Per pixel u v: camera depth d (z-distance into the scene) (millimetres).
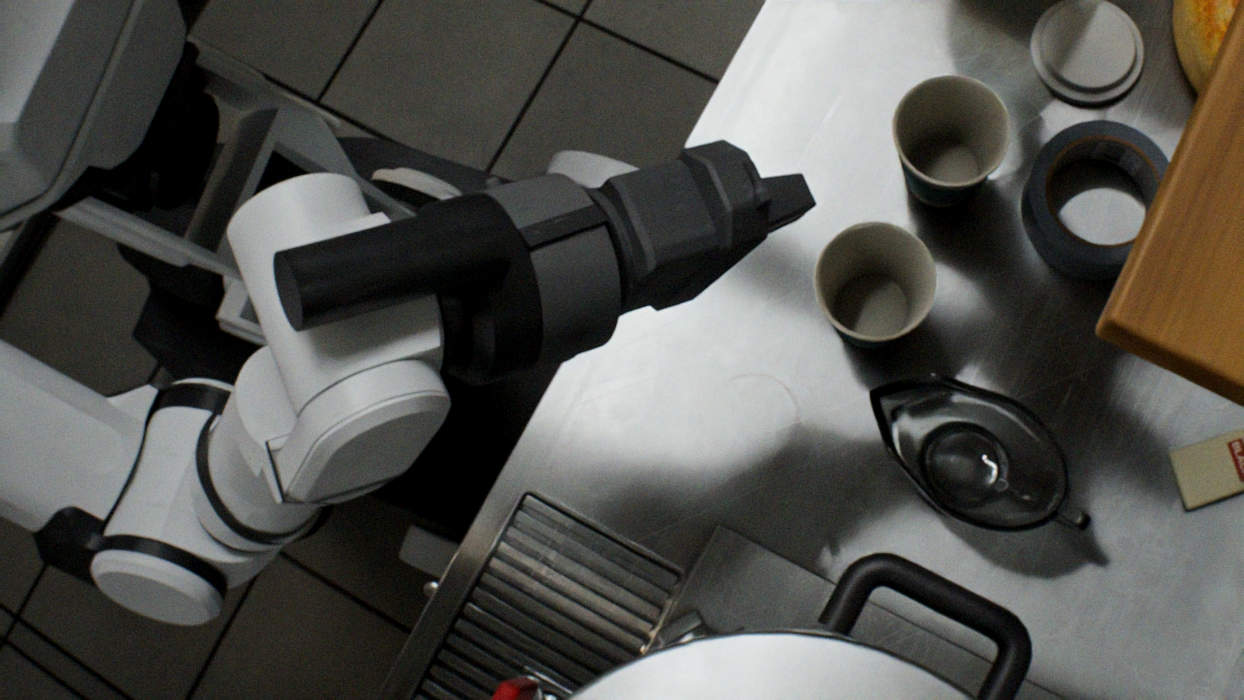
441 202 631
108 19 785
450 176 1858
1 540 1928
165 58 916
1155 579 944
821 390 1005
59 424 737
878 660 477
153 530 730
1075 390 989
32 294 2041
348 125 2080
